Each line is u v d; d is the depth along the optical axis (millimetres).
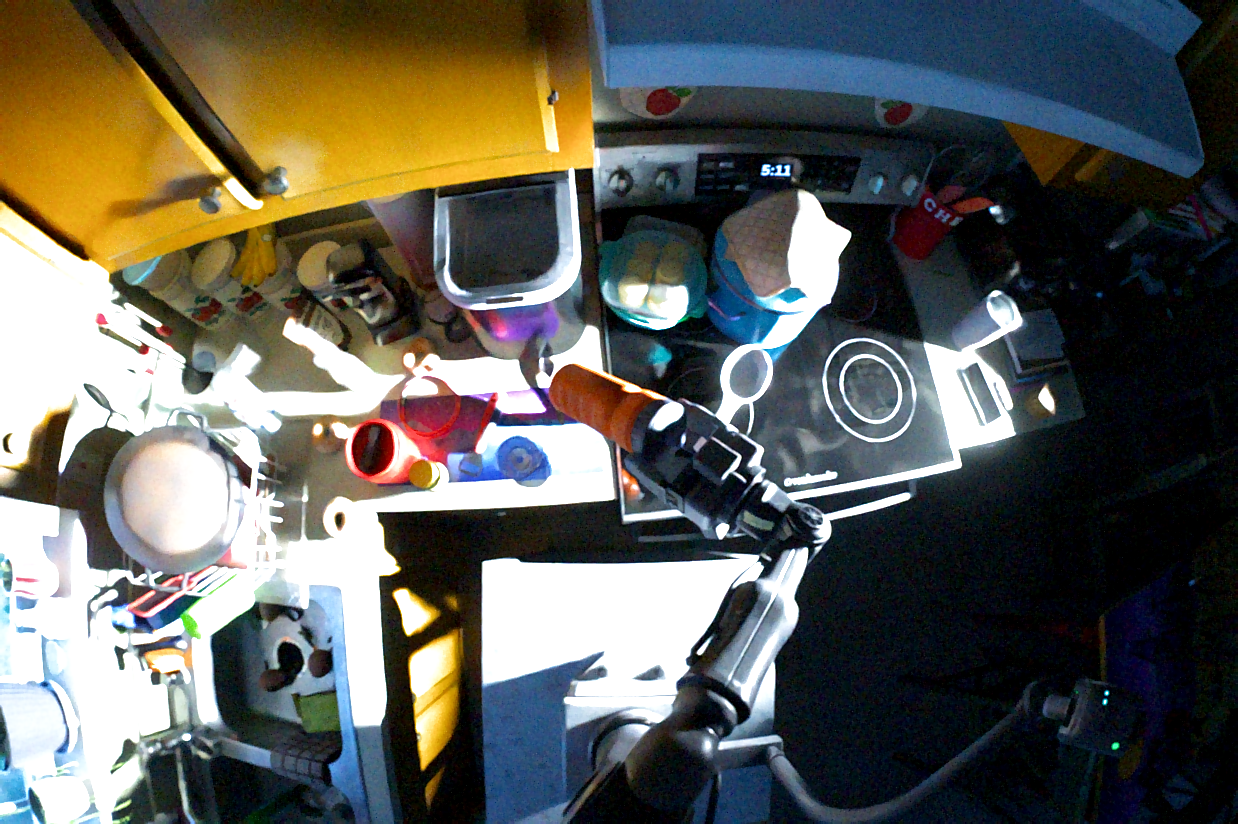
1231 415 986
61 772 312
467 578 1634
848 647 1498
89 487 626
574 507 1242
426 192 787
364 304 846
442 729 1176
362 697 713
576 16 342
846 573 1600
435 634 1302
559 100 432
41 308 378
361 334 976
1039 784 880
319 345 867
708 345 944
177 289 807
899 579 1576
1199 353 1733
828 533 400
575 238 717
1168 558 1260
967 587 1537
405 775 747
